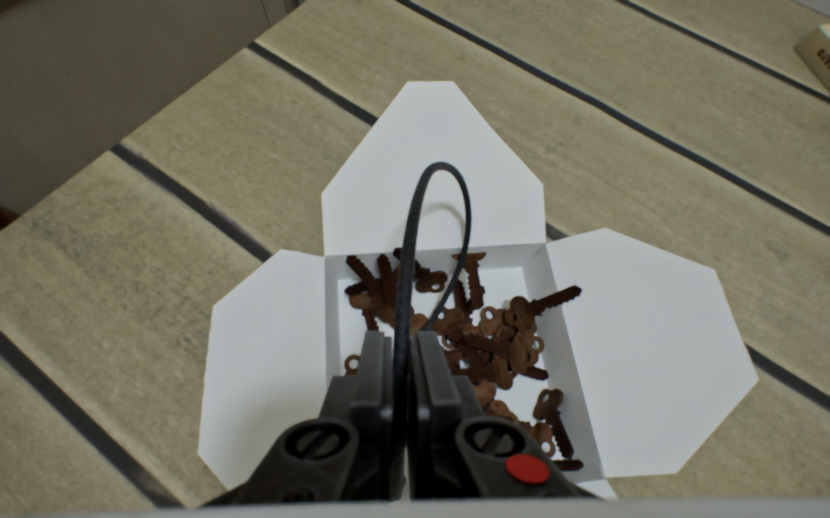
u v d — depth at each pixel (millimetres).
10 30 706
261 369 191
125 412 235
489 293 276
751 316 281
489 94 350
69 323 253
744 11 414
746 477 240
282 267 215
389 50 364
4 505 214
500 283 279
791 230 312
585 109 349
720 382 194
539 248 260
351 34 369
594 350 223
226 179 301
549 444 239
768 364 268
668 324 211
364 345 86
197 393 242
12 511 214
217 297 265
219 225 286
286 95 336
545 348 257
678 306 211
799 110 363
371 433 61
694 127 348
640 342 214
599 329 225
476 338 233
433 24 380
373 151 235
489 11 392
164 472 224
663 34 393
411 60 360
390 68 355
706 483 238
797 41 401
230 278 271
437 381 69
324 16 376
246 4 1058
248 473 173
